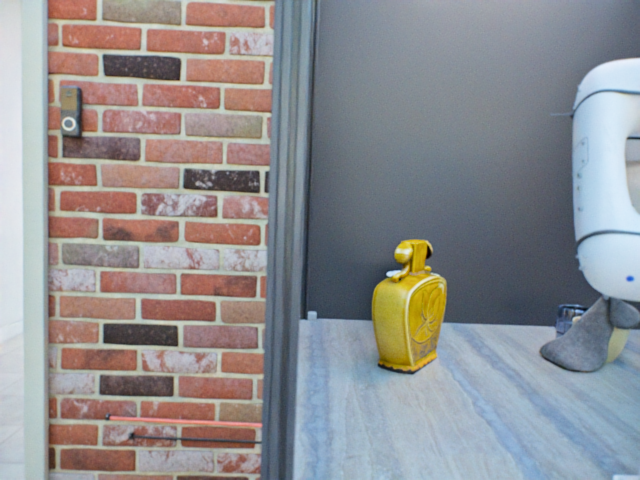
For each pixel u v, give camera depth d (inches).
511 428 26.71
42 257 52.28
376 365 35.89
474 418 27.76
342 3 46.54
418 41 46.91
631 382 34.45
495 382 33.43
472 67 47.17
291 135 15.03
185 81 52.62
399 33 46.83
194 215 53.56
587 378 34.91
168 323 54.55
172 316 54.36
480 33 46.94
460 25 46.86
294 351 15.36
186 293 54.20
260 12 52.13
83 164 52.88
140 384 54.81
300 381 32.25
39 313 52.72
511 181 48.05
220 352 54.94
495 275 48.73
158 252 53.79
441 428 26.39
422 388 31.87
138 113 52.59
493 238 48.45
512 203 48.21
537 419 27.95
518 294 48.90
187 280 54.10
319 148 47.53
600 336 36.42
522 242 48.52
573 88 47.47
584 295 49.01
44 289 52.75
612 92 21.49
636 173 29.63
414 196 48.02
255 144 53.17
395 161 47.73
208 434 55.44
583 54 47.24
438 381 33.21
